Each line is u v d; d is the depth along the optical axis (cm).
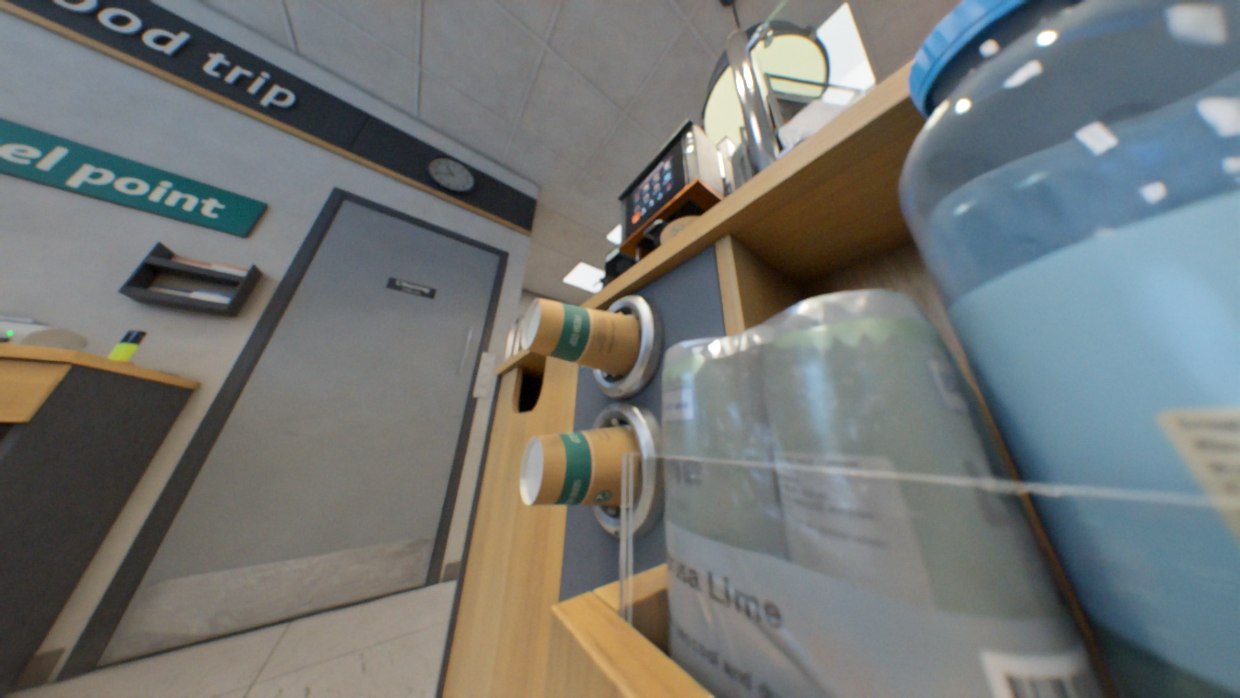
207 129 135.6
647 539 27.5
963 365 24.8
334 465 129.9
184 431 108.5
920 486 6.2
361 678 85.1
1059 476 5.4
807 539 7.5
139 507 98.8
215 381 116.2
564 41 161.2
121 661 90.7
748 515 9.4
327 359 138.4
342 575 122.1
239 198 134.6
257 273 129.4
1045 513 5.9
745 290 26.9
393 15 151.8
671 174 76.0
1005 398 6.3
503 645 46.9
